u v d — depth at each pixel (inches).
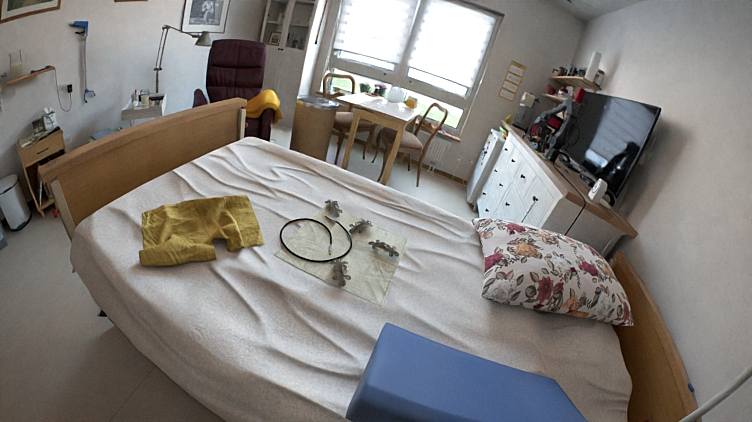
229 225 26.70
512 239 32.68
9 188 24.85
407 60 116.62
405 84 123.54
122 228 21.61
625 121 41.85
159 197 27.21
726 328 10.53
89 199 22.19
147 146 29.71
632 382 21.51
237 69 86.98
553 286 26.21
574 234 44.78
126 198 24.59
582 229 43.69
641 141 35.57
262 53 87.46
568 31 81.13
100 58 47.19
